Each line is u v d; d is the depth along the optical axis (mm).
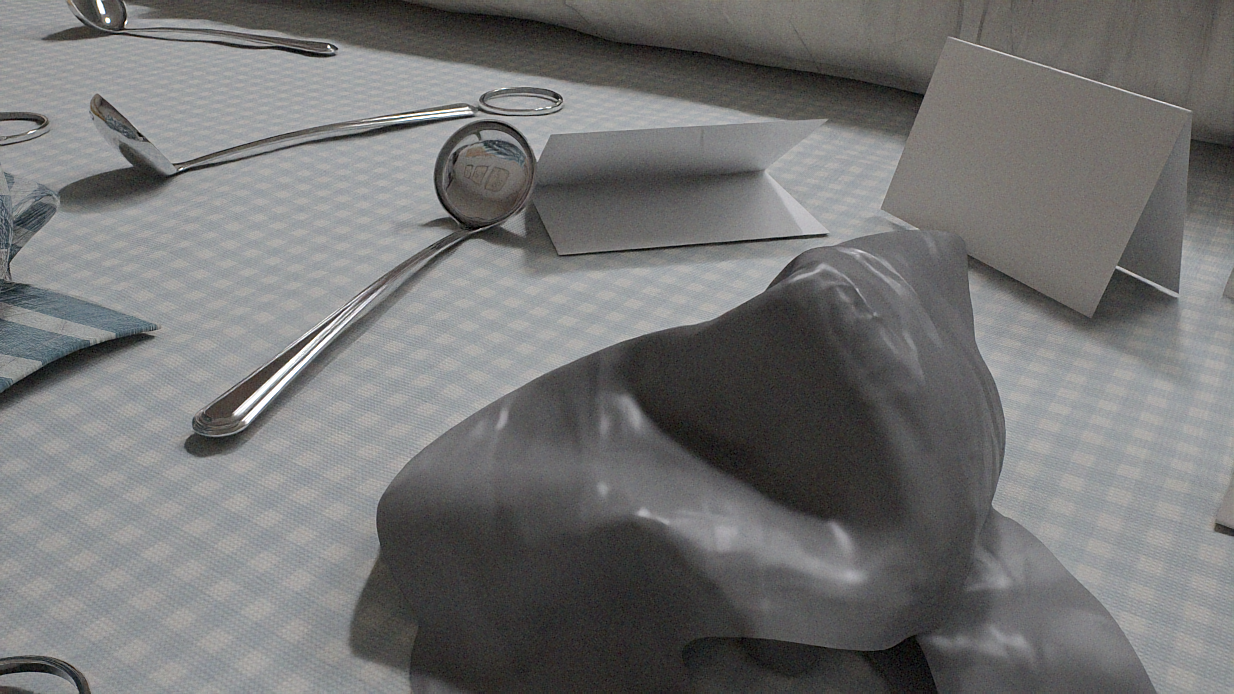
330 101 799
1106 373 465
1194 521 372
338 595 334
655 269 549
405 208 612
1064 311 517
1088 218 510
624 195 635
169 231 575
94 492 378
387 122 728
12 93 798
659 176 661
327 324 464
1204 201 654
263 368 433
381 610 327
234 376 450
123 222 590
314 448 405
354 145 708
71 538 356
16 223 464
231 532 361
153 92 808
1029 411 433
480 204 594
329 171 663
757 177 667
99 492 378
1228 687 308
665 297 520
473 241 570
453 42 965
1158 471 397
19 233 470
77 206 607
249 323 485
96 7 974
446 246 548
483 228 576
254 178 644
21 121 740
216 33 937
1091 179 510
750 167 666
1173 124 478
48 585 336
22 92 801
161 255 545
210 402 414
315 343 451
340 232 582
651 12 865
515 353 471
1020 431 421
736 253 569
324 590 336
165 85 824
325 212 606
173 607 328
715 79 874
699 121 765
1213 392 453
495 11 988
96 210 604
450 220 590
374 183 647
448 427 414
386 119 729
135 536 358
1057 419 428
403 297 515
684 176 665
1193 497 382
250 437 411
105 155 681
